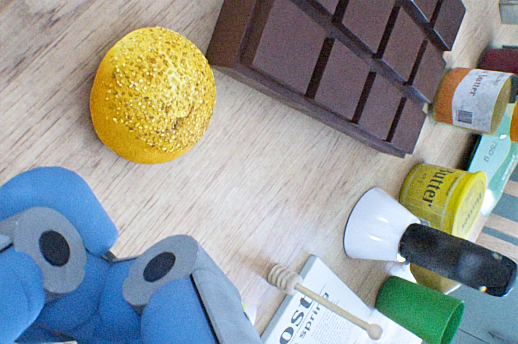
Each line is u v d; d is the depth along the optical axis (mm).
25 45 202
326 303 365
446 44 439
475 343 2093
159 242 110
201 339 79
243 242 359
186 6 256
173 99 225
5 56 197
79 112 229
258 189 353
